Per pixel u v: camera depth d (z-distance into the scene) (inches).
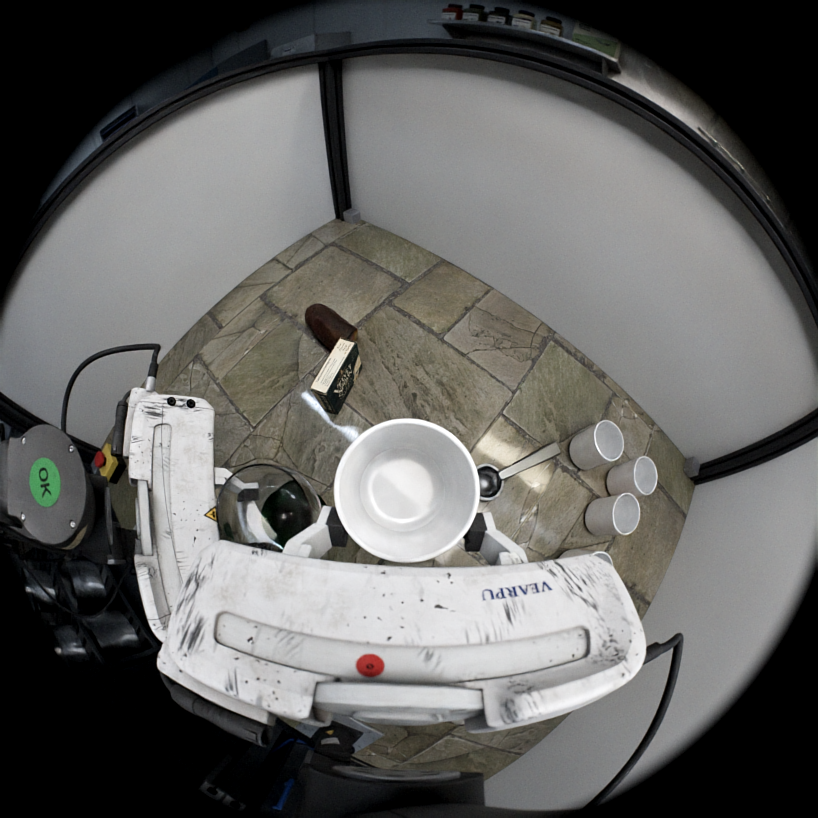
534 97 8.24
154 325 18.80
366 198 25.73
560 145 10.64
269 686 2.14
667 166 6.51
